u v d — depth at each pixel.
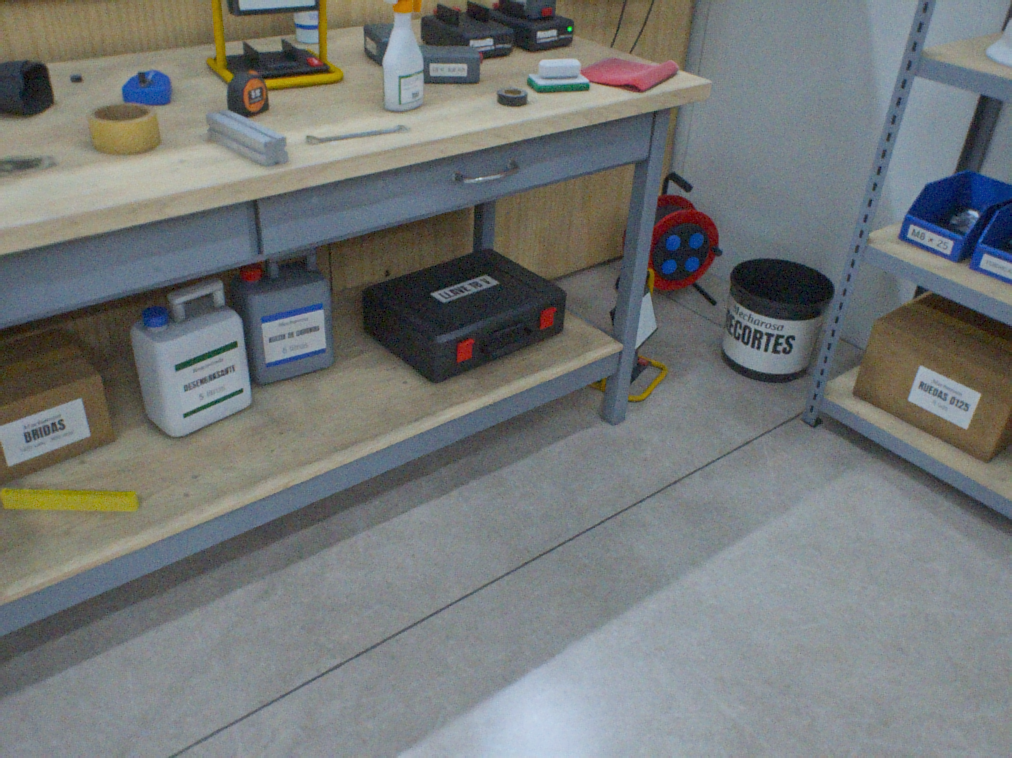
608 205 3.016
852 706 1.691
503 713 1.639
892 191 2.534
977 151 2.310
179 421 1.814
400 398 2.004
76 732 1.564
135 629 1.752
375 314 2.146
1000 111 2.249
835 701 1.698
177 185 1.307
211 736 1.571
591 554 1.984
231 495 1.715
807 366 2.623
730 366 2.635
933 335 2.209
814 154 2.688
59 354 1.788
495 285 2.207
